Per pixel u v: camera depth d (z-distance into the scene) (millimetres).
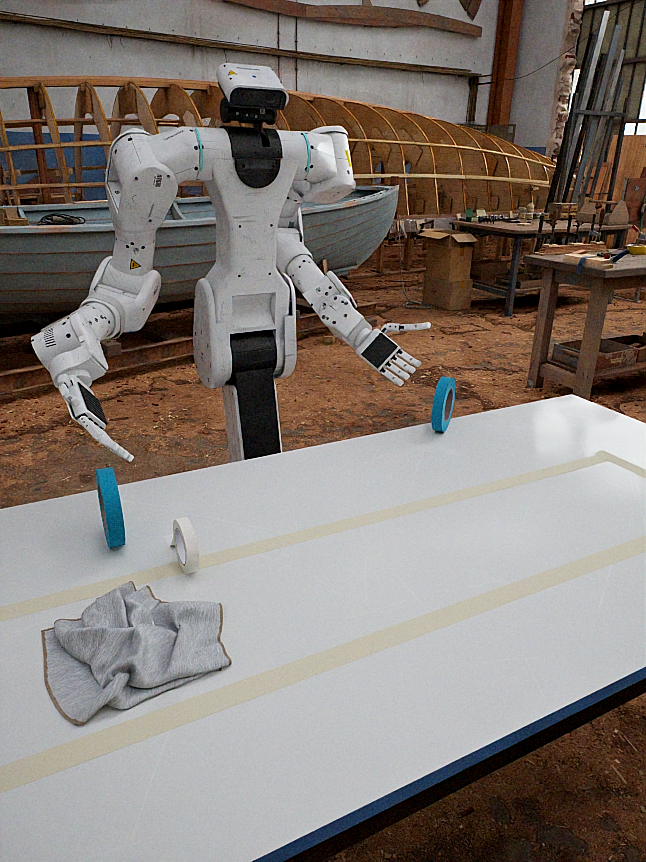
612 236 10175
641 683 859
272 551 1046
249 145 1316
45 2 7971
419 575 994
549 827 1365
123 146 1271
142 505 1174
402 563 1022
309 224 4556
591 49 6478
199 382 3966
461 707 756
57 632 837
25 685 774
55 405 3536
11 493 2642
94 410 1101
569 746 1555
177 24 8734
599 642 863
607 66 6686
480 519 1151
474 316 5758
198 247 3923
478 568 1014
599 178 10268
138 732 714
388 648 845
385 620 896
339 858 1296
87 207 4785
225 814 628
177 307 5430
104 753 689
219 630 867
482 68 11165
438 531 1112
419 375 4180
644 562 1038
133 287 1432
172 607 870
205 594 940
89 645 806
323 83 9954
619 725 1616
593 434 1520
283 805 638
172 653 797
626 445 1465
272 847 599
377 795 650
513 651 844
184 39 8716
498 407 3669
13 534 1077
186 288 4139
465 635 871
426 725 731
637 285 3539
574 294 6774
